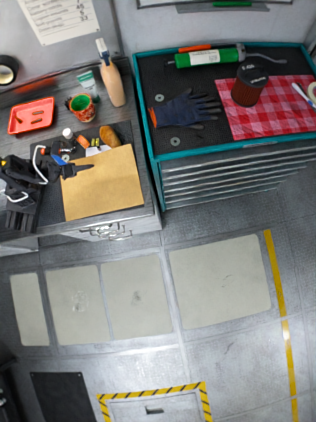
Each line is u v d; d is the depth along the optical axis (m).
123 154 0.842
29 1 0.509
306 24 0.781
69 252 1.675
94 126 0.896
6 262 1.652
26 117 0.909
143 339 1.543
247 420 1.383
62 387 1.441
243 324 1.561
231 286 1.620
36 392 1.420
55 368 1.479
